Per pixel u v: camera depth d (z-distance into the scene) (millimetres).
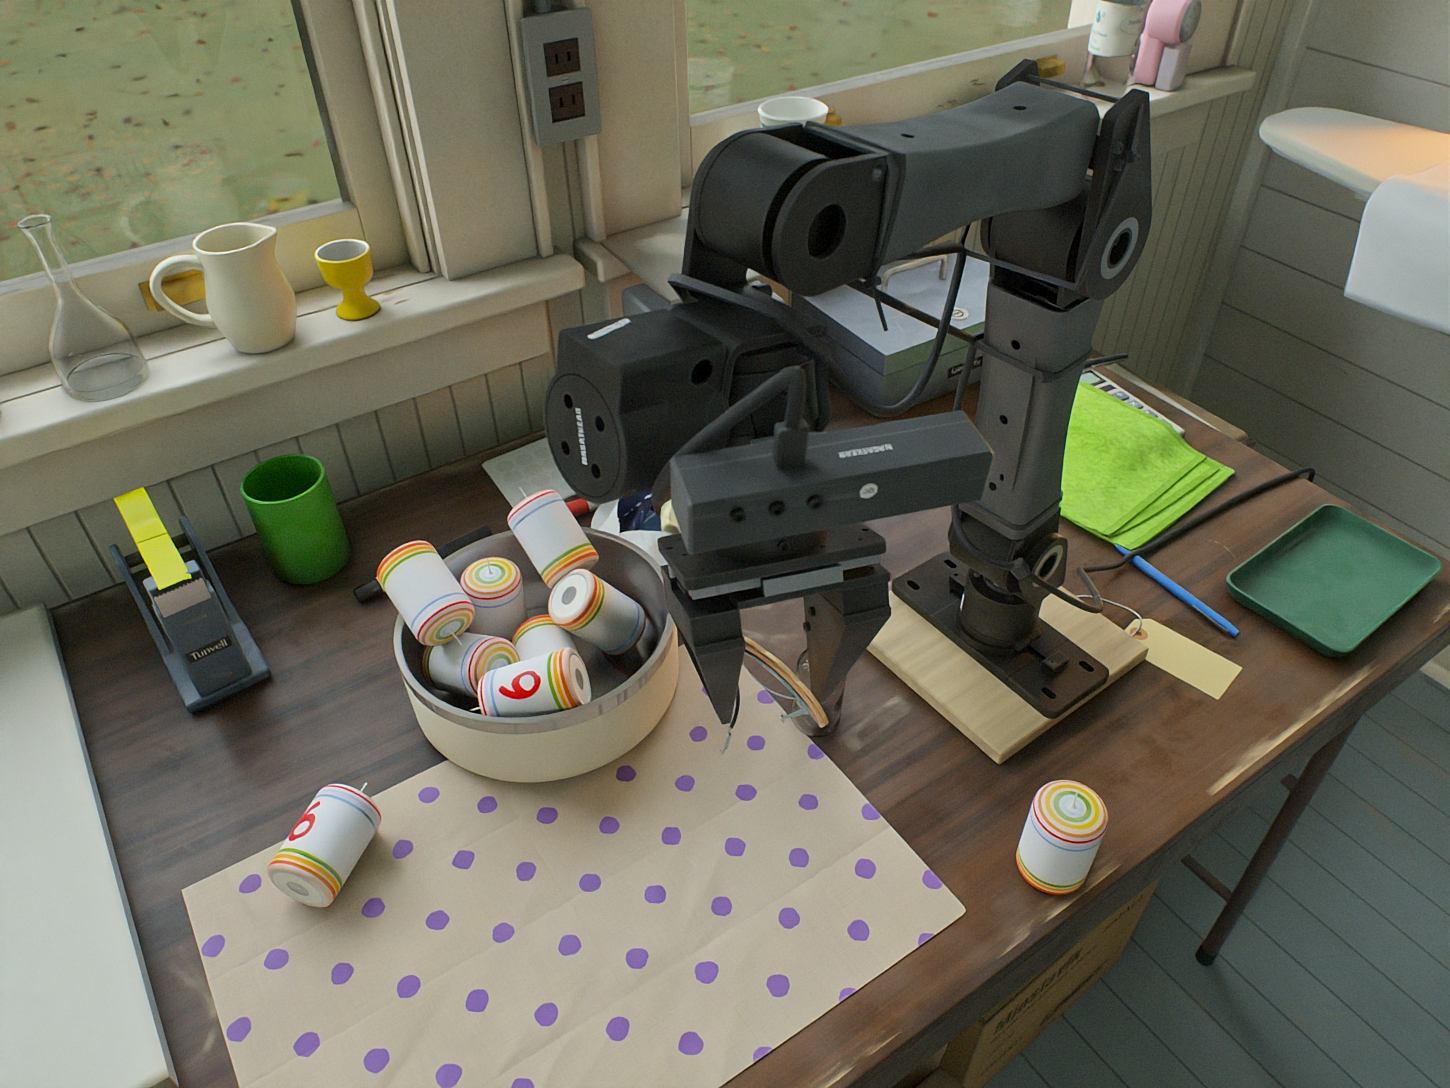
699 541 384
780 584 486
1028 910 703
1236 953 1437
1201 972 1417
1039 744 809
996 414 699
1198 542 991
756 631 905
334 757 805
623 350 412
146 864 733
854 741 813
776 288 1306
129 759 804
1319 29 1603
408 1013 651
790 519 389
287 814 765
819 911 703
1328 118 1436
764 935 690
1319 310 1777
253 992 661
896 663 857
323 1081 619
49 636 881
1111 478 1052
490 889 716
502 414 1173
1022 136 498
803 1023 645
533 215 1037
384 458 1116
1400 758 1688
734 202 428
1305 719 825
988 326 664
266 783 786
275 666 878
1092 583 890
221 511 1040
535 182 1007
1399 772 1667
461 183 975
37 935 673
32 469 896
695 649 485
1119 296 1772
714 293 454
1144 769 790
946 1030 675
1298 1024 1360
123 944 668
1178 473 1058
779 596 487
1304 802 1143
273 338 913
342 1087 616
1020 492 720
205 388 897
